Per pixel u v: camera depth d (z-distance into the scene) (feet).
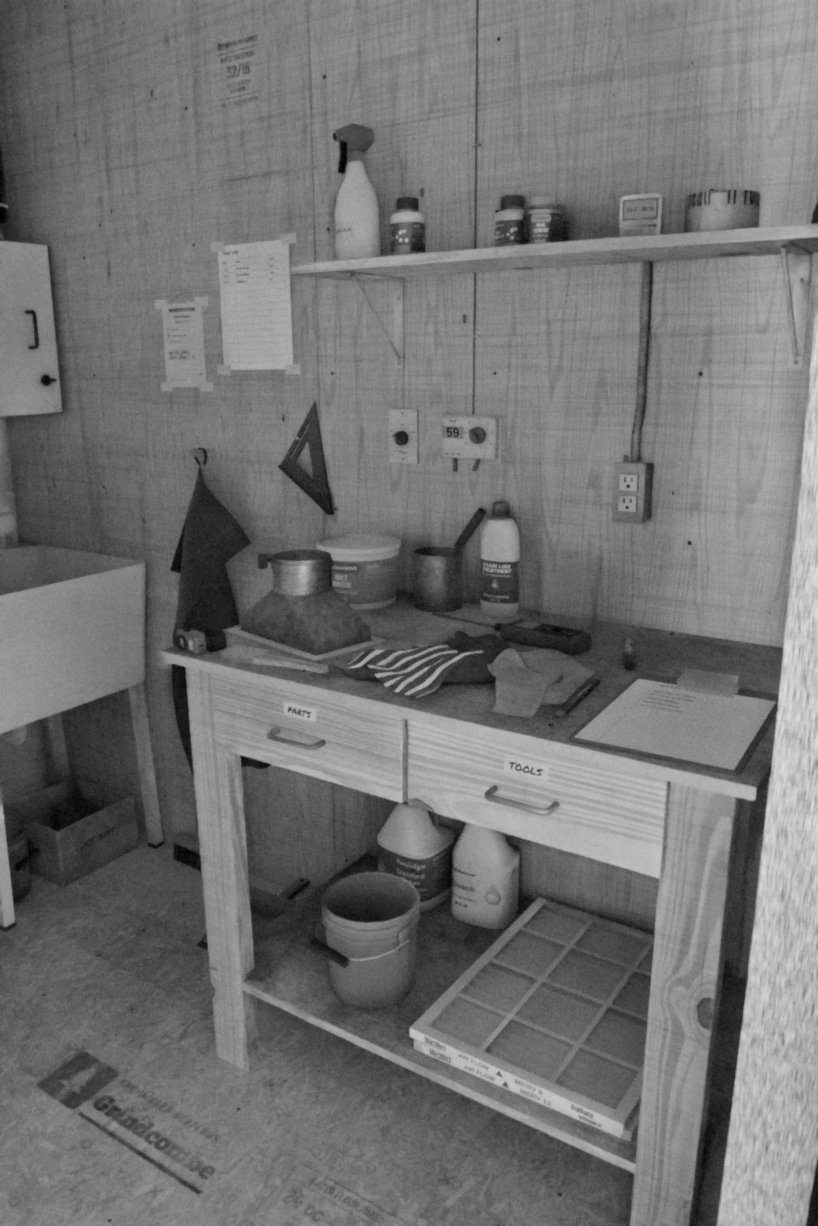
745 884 5.651
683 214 5.104
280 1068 6.056
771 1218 3.155
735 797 3.749
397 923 5.422
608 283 5.425
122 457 8.122
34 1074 5.991
